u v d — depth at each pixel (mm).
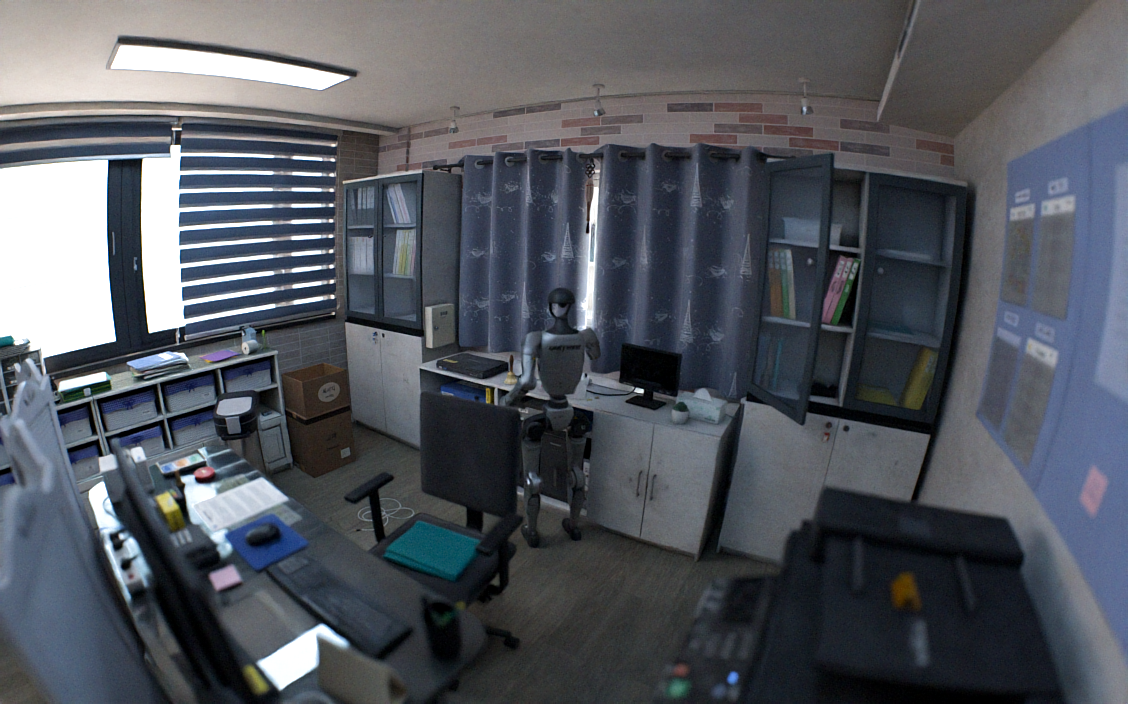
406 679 790
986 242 1307
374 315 3316
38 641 289
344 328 3613
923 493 1712
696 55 1772
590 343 2217
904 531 734
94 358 1926
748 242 2205
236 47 1418
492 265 3005
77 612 440
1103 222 521
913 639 504
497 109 2918
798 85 1920
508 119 2926
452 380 3301
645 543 2431
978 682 385
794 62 1648
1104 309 528
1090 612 387
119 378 1964
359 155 3410
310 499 2602
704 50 1702
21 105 1069
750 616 751
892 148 1855
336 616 908
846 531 782
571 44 1771
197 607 429
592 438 2413
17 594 280
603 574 2178
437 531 1692
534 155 2719
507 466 1659
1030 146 867
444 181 3022
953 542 674
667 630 1796
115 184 1874
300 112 2619
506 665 1594
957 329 1625
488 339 3162
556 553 2335
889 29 1126
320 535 1227
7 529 314
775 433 2057
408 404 3299
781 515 2100
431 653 863
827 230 1503
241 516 1232
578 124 2692
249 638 797
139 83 1457
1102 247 532
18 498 360
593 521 2513
